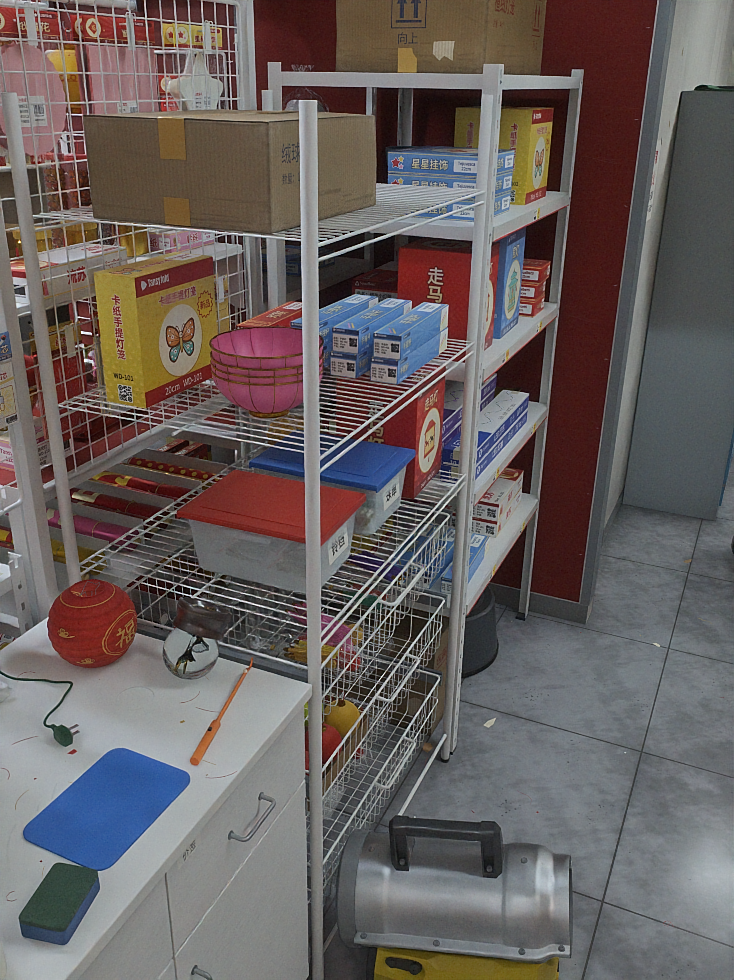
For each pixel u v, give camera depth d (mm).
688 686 3015
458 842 1948
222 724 1517
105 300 1609
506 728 2807
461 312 2230
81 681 1619
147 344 1631
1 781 1388
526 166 2413
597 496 3141
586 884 2266
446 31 2081
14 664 1663
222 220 1405
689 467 4116
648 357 4008
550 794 2550
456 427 2572
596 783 2593
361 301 2043
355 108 2985
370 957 1949
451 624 2465
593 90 2670
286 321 2019
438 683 2499
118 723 1516
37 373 1763
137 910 1236
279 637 2676
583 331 2948
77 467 1943
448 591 2567
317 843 1796
